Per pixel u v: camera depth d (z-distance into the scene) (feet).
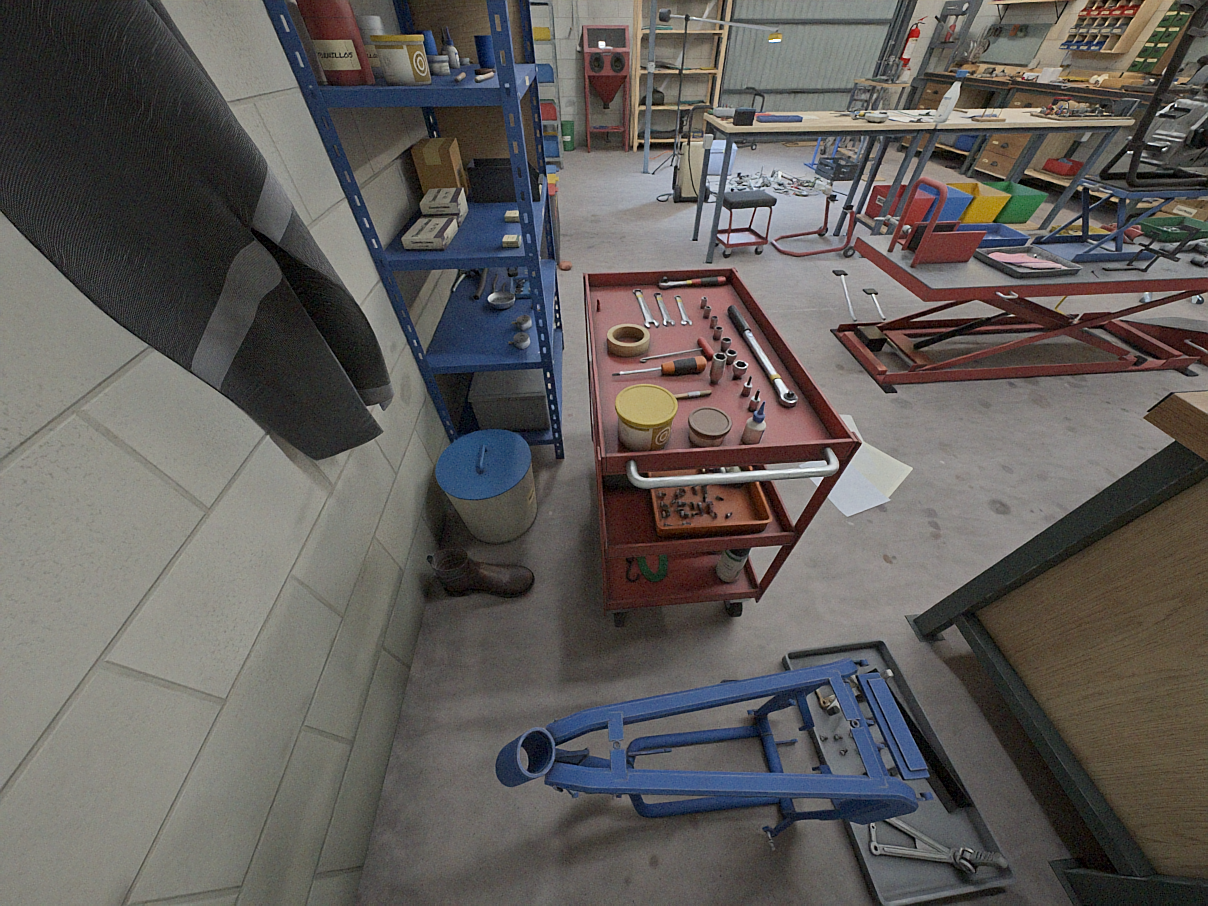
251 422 2.166
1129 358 6.962
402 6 4.434
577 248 11.089
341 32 2.720
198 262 1.711
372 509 3.302
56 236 1.393
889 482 5.342
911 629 4.035
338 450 2.499
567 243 11.350
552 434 5.431
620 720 1.912
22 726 1.247
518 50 4.778
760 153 19.552
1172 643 2.354
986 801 3.136
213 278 1.766
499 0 2.510
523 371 5.360
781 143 21.141
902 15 18.255
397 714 3.498
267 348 2.011
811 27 18.404
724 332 3.268
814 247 11.110
